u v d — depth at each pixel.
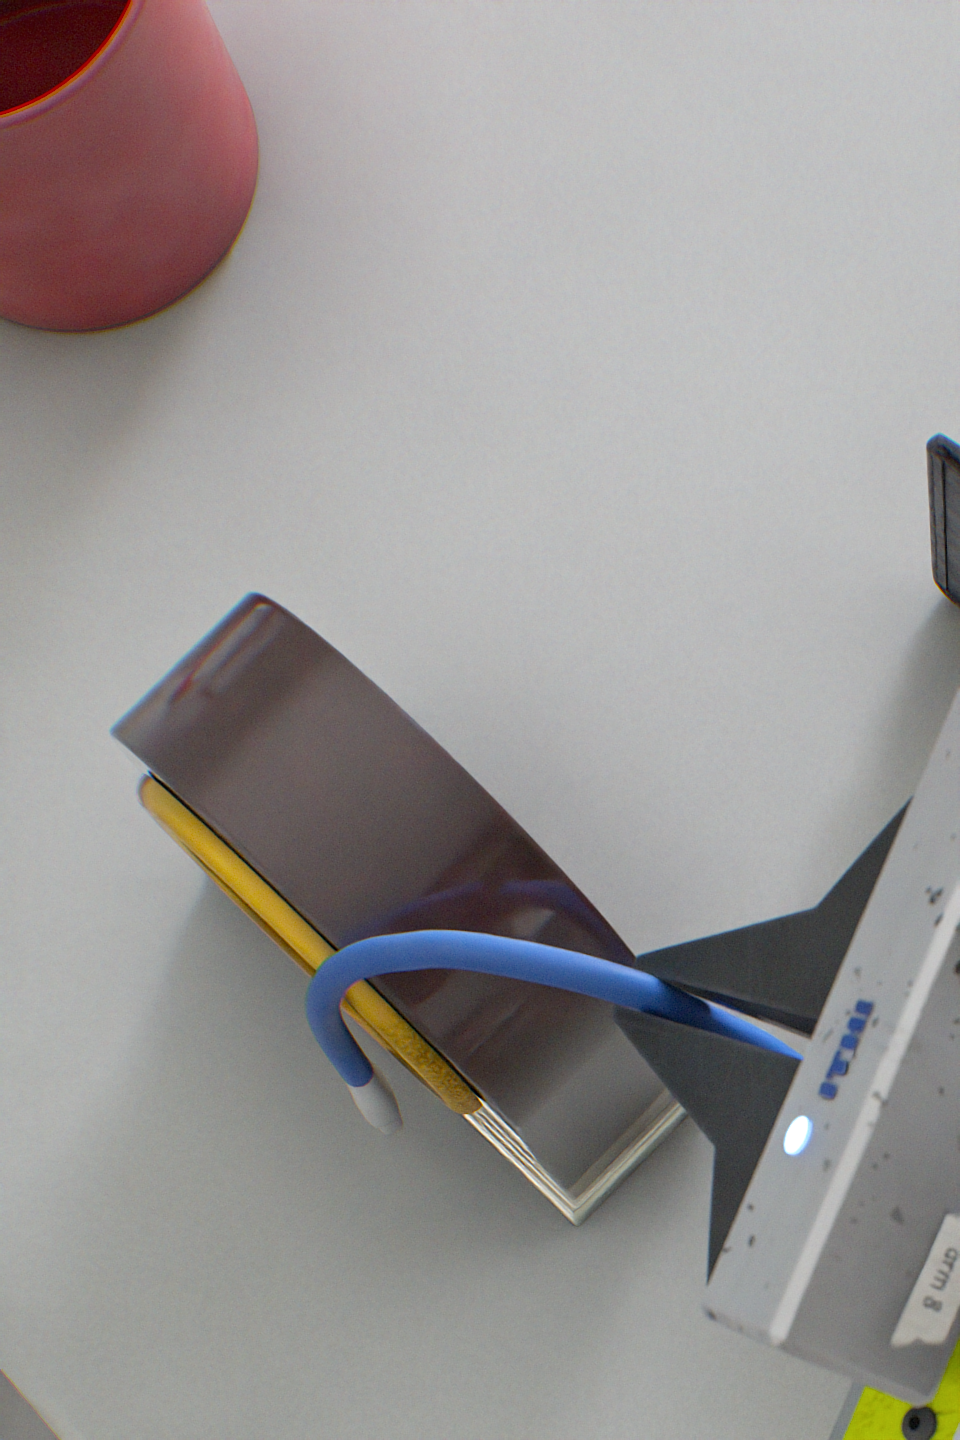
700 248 0.766
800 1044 0.739
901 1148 0.427
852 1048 0.433
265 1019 0.743
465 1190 0.736
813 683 0.751
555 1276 0.733
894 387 0.760
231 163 0.749
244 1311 0.734
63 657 0.756
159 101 0.700
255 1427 0.730
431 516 0.759
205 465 0.762
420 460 0.761
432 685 0.753
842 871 0.744
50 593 0.759
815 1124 0.435
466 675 0.753
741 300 0.764
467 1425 0.729
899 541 0.755
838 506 0.756
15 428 0.765
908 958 0.430
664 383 0.762
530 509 0.758
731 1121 0.528
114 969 0.746
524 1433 0.728
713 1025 0.563
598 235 0.767
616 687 0.752
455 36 0.775
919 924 0.431
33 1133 0.741
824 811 0.746
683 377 0.762
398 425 0.762
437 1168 0.737
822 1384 0.728
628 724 0.750
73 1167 0.740
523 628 0.754
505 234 0.768
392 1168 0.738
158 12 0.683
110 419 0.764
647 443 0.760
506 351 0.764
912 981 0.427
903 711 0.749
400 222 0.769
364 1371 0.731
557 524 0.758
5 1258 0.737
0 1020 0.745
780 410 0.760
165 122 0.708
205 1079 0.742
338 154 0.772
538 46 0.774
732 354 0.762
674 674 0.752
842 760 0.748
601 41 0.774
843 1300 0.426
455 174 0.770
